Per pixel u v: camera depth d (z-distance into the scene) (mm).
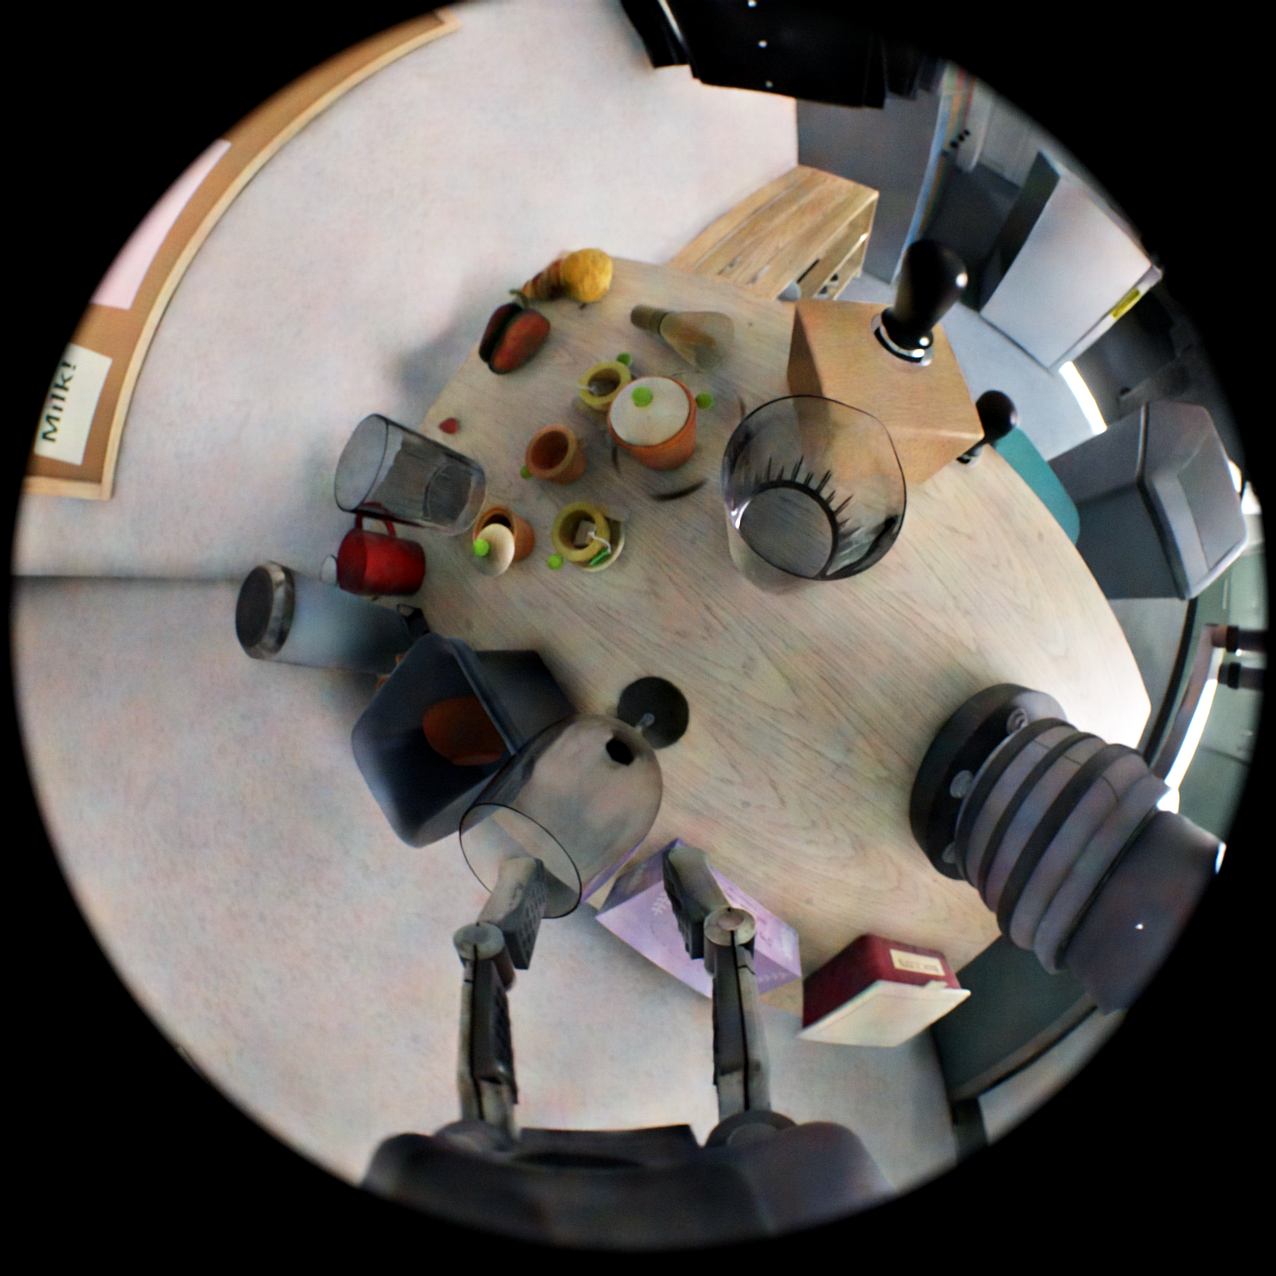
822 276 675
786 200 511
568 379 352
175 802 98
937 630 256
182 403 128
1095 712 175
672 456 279
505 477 373
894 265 690
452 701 290
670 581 324
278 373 241
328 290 219
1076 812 77
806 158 441
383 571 343
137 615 134
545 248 421
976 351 717
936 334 153
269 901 126
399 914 218
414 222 230
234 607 310
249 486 295
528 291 349
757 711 304
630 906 266
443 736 280
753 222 547
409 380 440
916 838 242
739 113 255
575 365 349
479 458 385
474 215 283
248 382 207
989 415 163
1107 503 293
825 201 477
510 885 76
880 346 161
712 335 295
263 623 170
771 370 292
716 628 314
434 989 170
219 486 245
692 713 320
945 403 159
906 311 123
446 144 141
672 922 255
